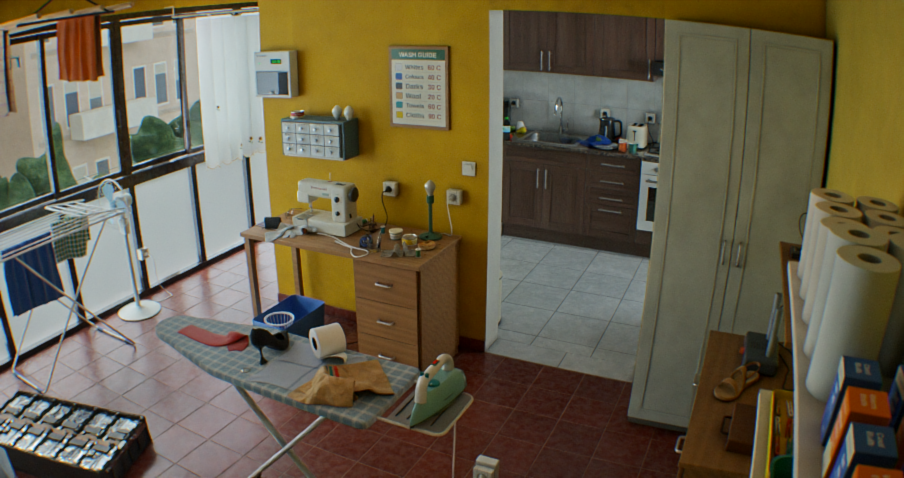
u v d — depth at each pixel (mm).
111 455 2758
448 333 3890
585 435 3207
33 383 3551
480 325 4022
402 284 3497
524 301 4741
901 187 1175
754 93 2451
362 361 2267
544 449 3118
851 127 1875
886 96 1354
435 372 1966
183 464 2966
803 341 1023
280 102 4198
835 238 892
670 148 2708
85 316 4330
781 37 2314
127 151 4502
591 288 4925
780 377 2239
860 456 561
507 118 5595
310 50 3964
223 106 5165
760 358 2267
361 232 3902
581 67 5395
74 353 3950
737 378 2234
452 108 3653
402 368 2223
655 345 3023
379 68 3783
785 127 2428
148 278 4873
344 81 3922
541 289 4931
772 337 2240
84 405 3122
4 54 2232
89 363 3840
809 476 691
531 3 3245
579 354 3997
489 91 3518
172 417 3346
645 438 3143
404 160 3904
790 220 2535
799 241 2537
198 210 5282
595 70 5346
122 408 3390
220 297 4845
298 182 3927
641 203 5237
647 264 5348
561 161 5507
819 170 2406
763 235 2616
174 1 4607
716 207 2687
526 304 4693
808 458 725
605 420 3321
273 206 4506
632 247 5502
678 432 3163
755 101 2460
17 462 2723
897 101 1235
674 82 2606
